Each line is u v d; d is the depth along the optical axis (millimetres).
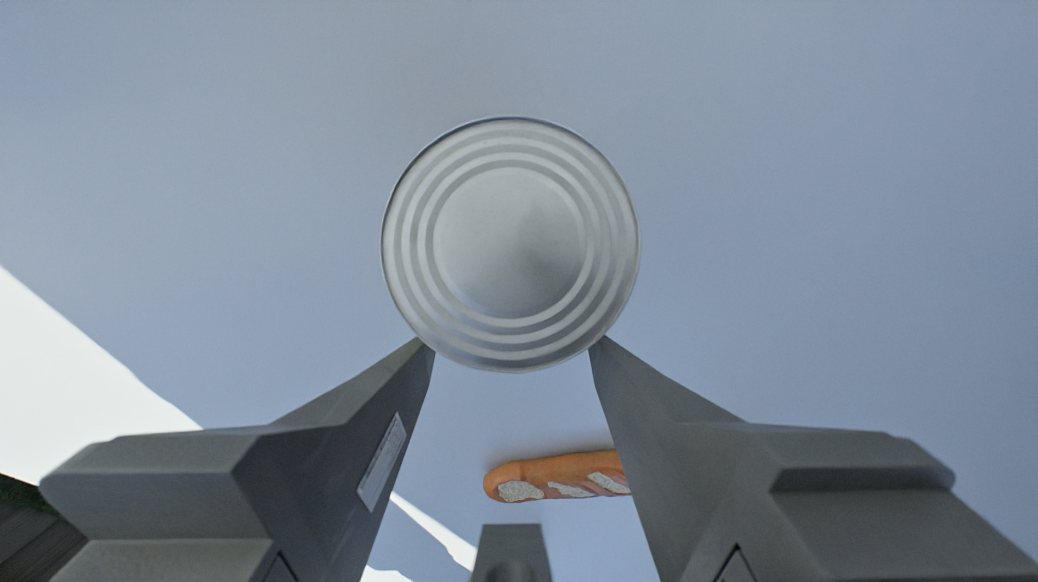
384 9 173
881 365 268
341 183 204
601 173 94
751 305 244
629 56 184
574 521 328
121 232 211
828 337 257
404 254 94
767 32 181
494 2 173
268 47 177
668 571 78
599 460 276
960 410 289
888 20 181
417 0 172
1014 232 229
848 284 240
